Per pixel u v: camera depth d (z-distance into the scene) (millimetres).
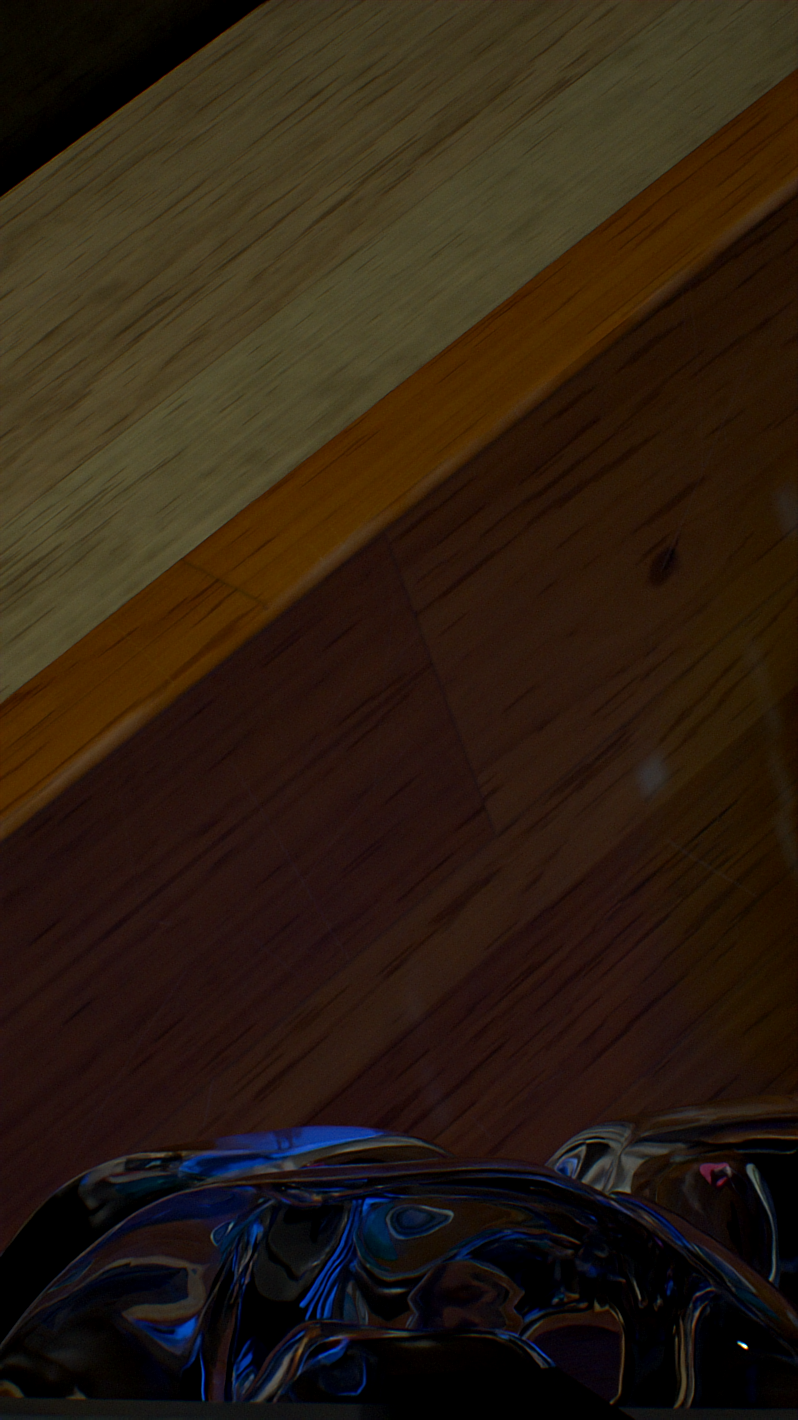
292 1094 548
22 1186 526
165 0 980
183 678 525
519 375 553
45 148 969
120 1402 214
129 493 589
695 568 571
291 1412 212
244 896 537
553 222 605
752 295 567
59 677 537
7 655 565
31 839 516
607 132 622
